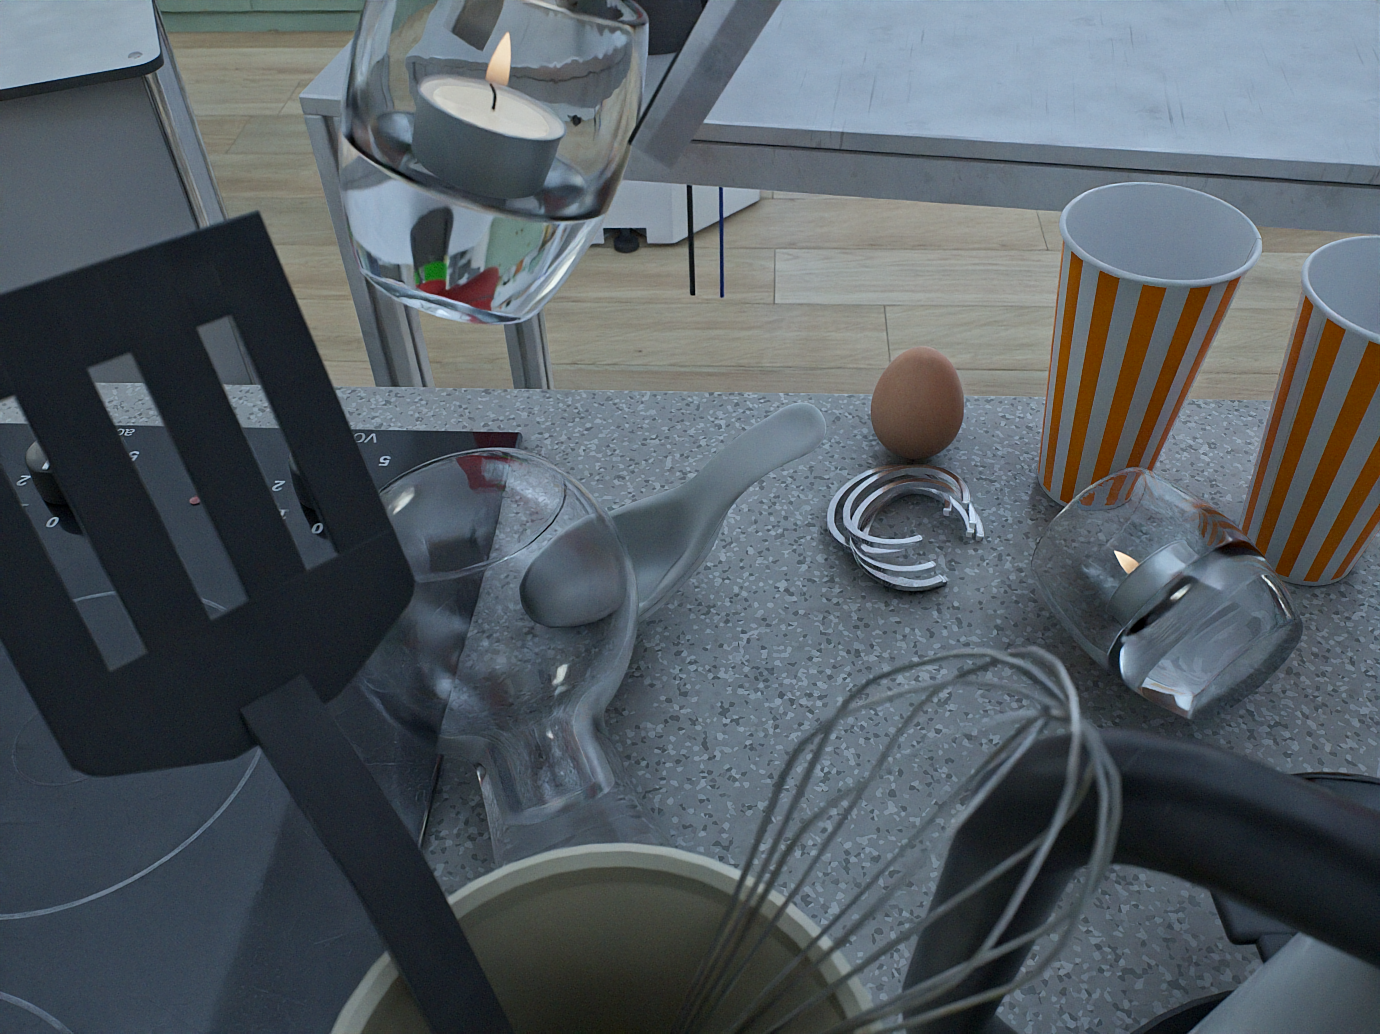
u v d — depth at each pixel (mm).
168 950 394
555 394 608
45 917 404
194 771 444
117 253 1088
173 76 1325
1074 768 164
